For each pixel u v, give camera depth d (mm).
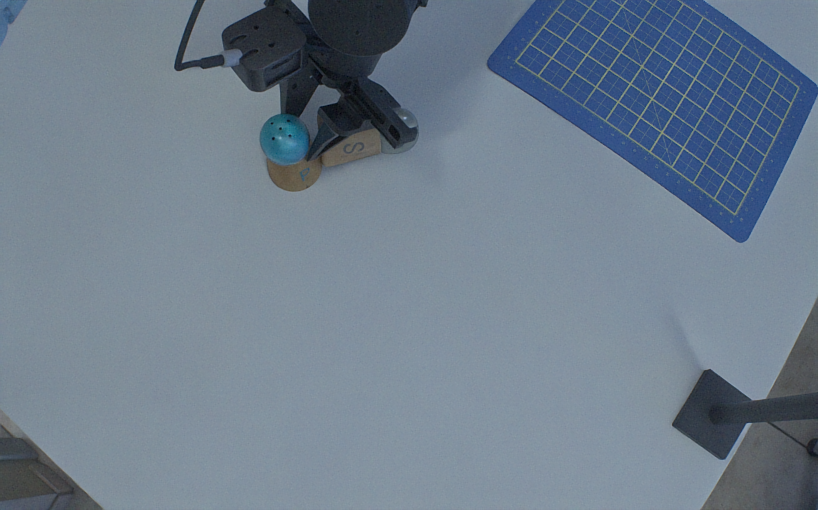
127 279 610
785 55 678
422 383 595
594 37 670
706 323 610
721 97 659
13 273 609
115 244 617
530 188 636
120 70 658
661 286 617
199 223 623
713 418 571
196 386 590
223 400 588
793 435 1375
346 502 571
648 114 652
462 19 675
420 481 576
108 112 648
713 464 581
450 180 636
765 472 1357
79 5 677
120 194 628
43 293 606
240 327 603
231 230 622
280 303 608
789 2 695
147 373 592
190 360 595
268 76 455
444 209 630
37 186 629
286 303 608
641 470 580
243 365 595
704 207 632
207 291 609
